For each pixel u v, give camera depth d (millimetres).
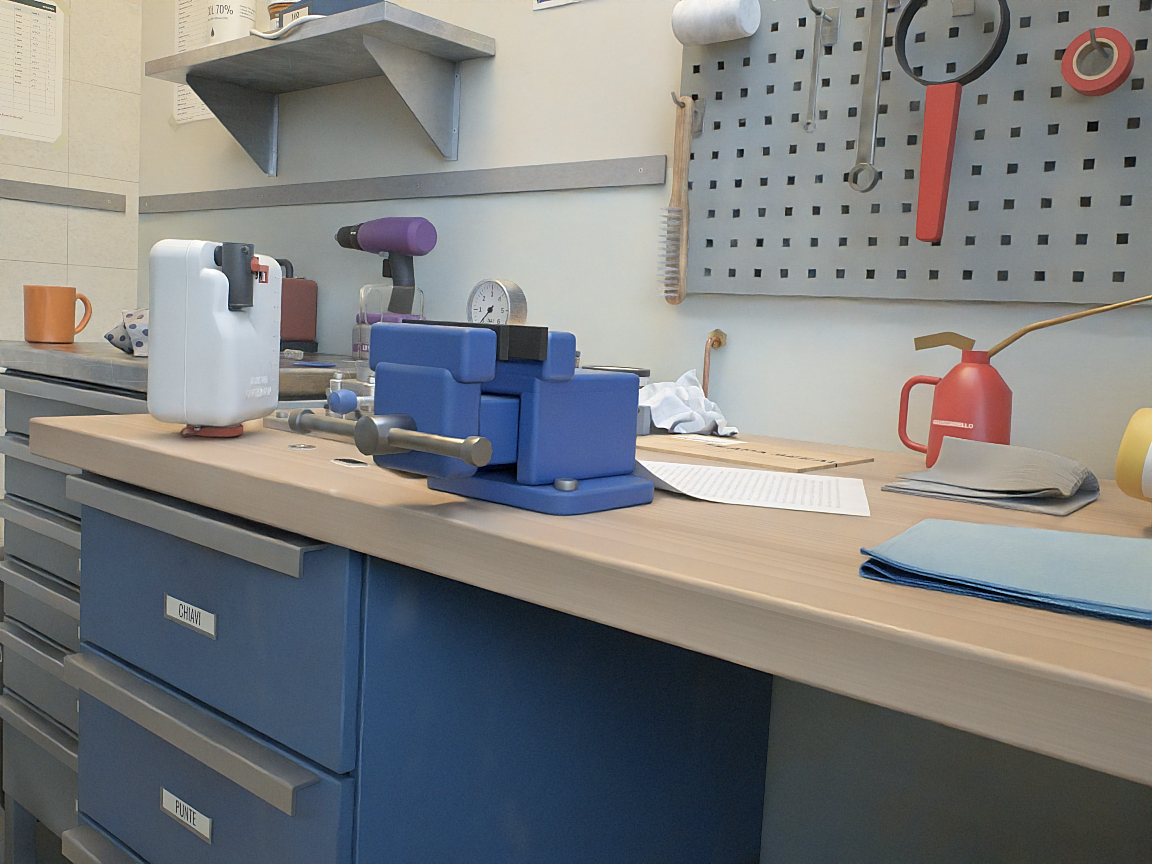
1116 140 1039
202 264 963
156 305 969
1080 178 1062
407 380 681
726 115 1336
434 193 1724
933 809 1203
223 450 934
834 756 1284
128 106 2359
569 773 1016
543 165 1562
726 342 1368
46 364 1542
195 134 2225
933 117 1113
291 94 1991
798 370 1300
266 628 863
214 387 968
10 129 2176
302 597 827
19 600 1698
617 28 1470
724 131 1339
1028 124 1094
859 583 558
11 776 1743
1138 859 1063
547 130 1563
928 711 467
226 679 907
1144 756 410
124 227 2380
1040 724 436
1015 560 611
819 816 1300
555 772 1000
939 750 1197
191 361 969
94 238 2331
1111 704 418
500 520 679
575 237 1533
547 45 1557
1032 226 1094
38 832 1991
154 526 929
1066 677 429
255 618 873
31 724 1621
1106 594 538
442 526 678
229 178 2143
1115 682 418
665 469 957
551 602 617
